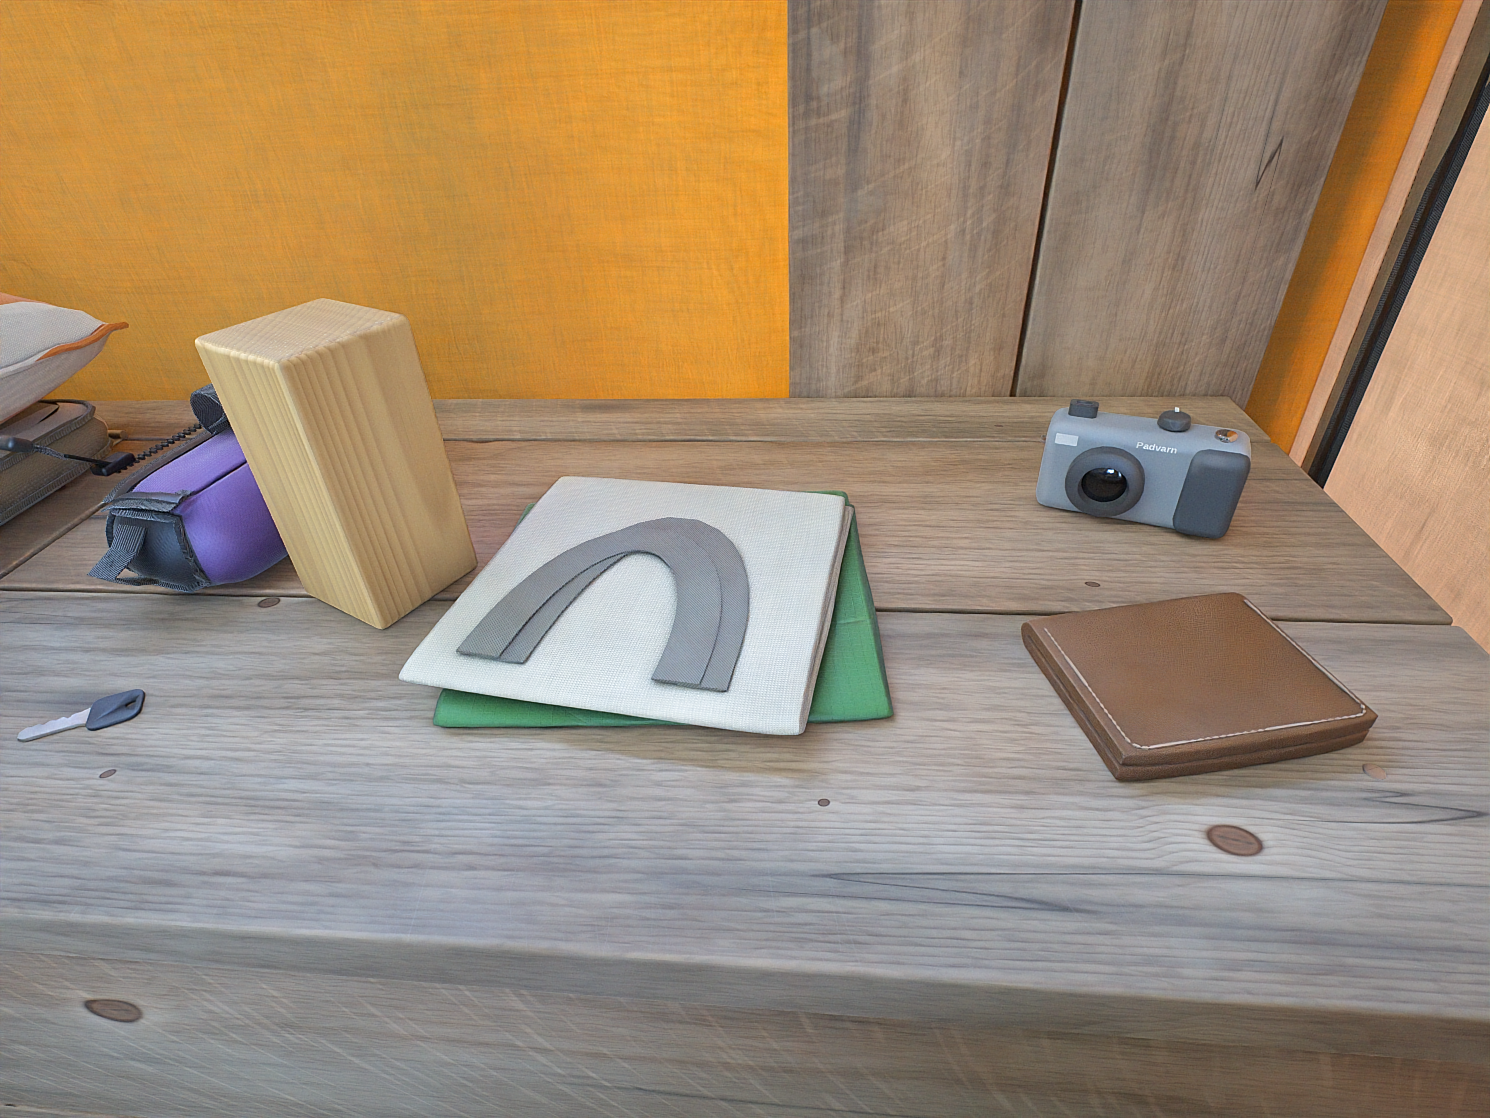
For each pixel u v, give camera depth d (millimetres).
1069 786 320
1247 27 487
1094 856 294
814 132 542
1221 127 518
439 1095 395
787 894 287
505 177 635
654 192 629
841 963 266
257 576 470
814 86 527
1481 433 512
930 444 568
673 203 630
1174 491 449
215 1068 402
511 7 570
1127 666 350
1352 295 611
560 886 294
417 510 417
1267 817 304
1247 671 344
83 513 543
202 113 620
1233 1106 322
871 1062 330
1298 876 284
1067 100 518
